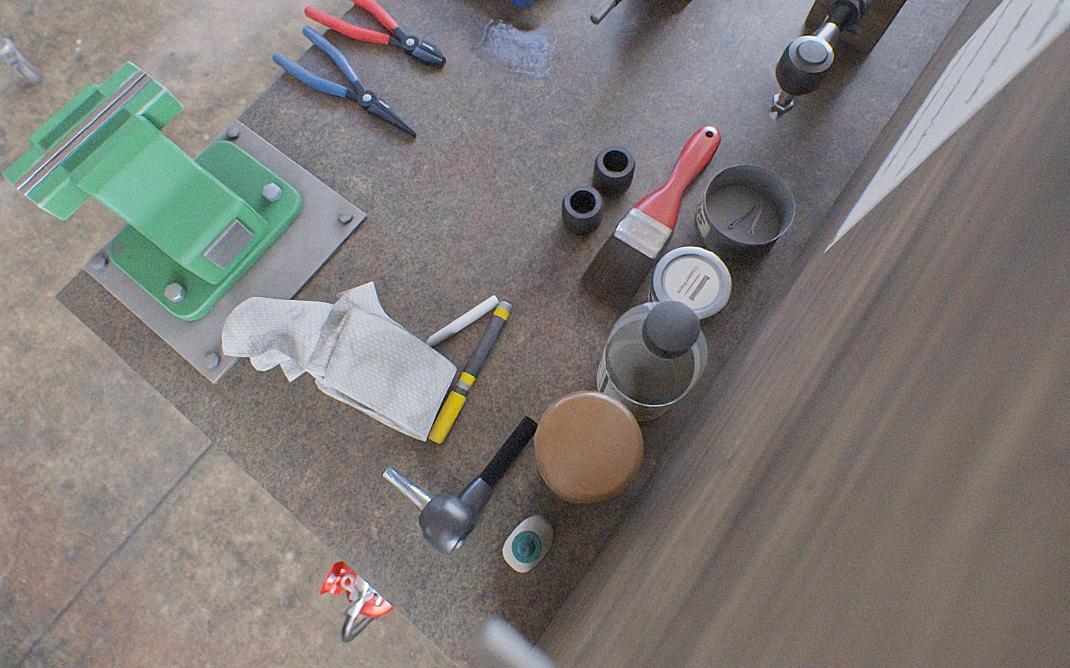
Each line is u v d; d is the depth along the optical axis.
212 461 1.396
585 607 0.371
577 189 0.571
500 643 0.094
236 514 1.357
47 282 1.557
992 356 0.115
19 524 1.370
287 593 1.301
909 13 0.662
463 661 0.483
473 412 0.545
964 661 0.074
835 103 0.630
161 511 1.366
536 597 0.496
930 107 0.401
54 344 1.503
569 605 0.446
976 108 0.269
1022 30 0.287
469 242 0.598
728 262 0.580
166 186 0.532
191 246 0.525
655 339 0.358
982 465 0.096
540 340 0.564
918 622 0.086
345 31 0.674
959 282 0.155
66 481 1.396
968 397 0.114
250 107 0.660
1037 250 0.127
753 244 0.542
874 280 0.239
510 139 0.633
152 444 1.414
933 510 0.100
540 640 0.468
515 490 0.523
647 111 0.637
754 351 0.421
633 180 0.612
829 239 0.442
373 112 0.640
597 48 0.665
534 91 0.651
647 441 0.531
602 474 0.331
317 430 0.546
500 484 0.525
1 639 1.296
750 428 0.271
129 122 0.501
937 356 0.138
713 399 0.456
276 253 0.597
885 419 0.142
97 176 0.495
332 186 0.625
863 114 0.625
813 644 0.107
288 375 0.563
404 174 0.625
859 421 0.156
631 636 0.226
